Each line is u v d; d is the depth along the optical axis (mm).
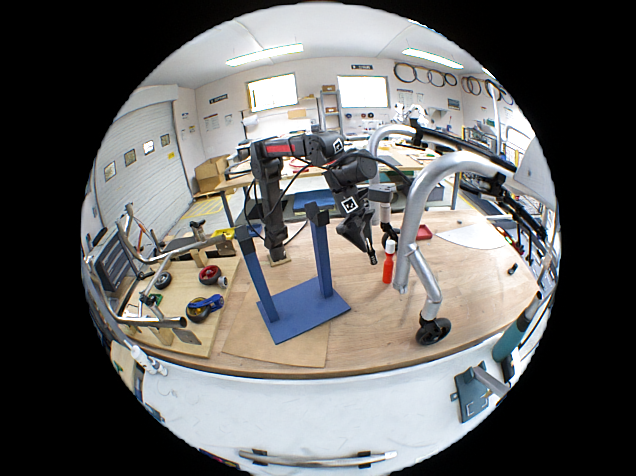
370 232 535
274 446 314
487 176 275
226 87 3932
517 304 508
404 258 418
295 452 301
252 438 329
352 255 864
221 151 4873
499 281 621
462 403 315
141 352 416
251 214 2385
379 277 749
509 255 718
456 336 503
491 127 3075
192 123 4083
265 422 374
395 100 4251
